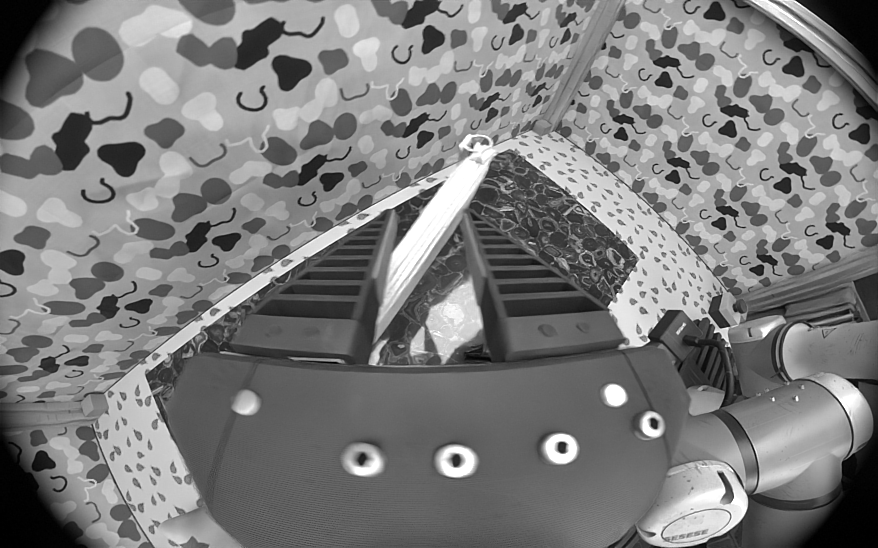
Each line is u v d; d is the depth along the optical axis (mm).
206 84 133
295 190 307
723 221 410
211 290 318
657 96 378
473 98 382
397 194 482
